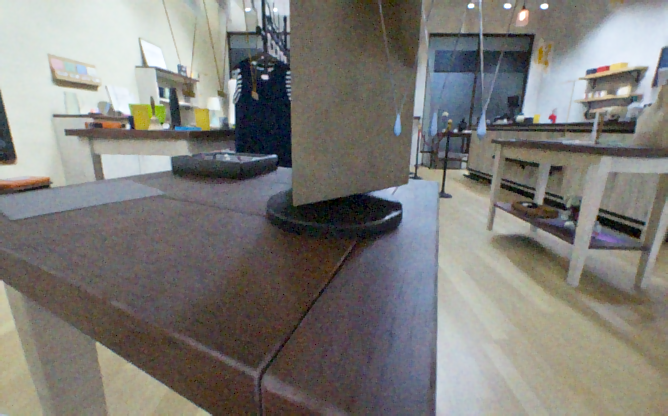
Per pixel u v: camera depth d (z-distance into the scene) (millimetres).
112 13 3379
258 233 257
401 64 290
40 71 2571
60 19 2748
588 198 1582
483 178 5144
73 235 245
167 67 4354
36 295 207
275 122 1722
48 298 197
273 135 1741
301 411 102
